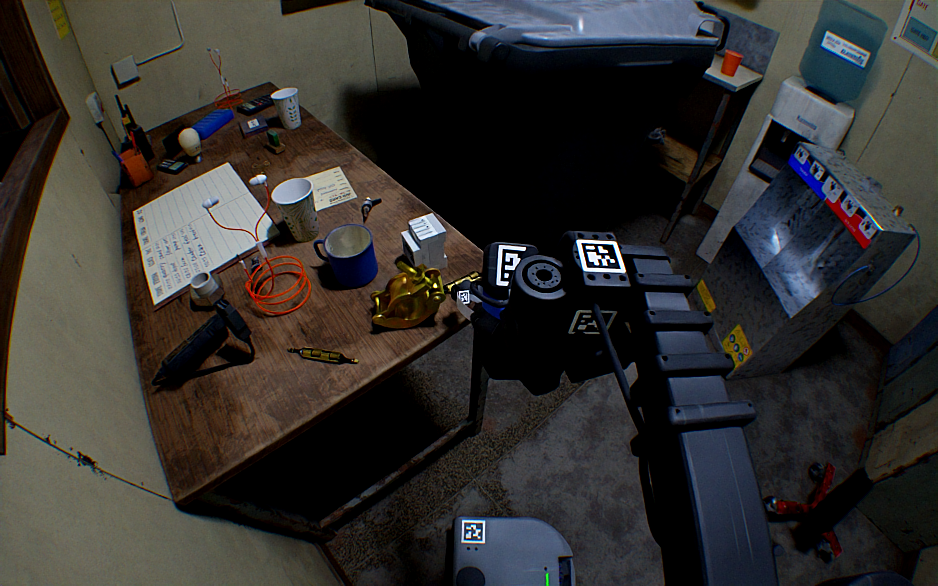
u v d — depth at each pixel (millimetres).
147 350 550
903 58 826
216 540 459
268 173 897
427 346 592
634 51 786
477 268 690
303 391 524
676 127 1892
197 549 393
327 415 522
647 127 1099
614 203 1338
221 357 553
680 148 1760
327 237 626
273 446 477
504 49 645
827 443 1118
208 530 458
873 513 857
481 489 1102
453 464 1154
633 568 922
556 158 1014
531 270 276
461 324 622
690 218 2005
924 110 846
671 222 1753
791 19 1137
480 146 1060
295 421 493
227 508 510
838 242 1017
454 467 1147
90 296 494
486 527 893
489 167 1076
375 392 1314
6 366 225
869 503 869
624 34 760
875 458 927
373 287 657
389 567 935
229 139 1034
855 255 982
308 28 1405
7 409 202
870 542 817
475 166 1143
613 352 241
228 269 679
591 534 1001
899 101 925
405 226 762
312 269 682
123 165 814
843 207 852
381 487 958
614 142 1078
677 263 1763
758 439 1167
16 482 170
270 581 519
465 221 1672
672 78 982
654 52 814
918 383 919
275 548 649
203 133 1025
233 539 513
